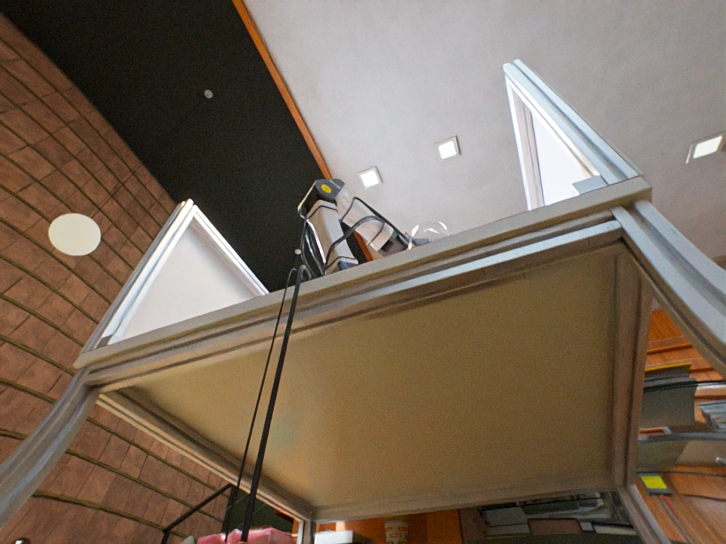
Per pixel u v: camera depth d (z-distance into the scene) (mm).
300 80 1955
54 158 4452
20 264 3835
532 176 1165
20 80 4476
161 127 5361
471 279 574
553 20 1756
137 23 4536
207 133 5415
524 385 831
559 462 1103
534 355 757
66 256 4256
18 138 4212
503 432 980
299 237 6623
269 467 1166
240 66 4814
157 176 5886
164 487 4635
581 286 628
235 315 696
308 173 5801
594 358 760
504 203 2420
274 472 1192
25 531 3495
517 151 2188
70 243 2674
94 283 4489
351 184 2349
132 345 772
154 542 4354
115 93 5058
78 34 4669
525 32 1787
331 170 2289
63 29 4661
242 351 691
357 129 2121
